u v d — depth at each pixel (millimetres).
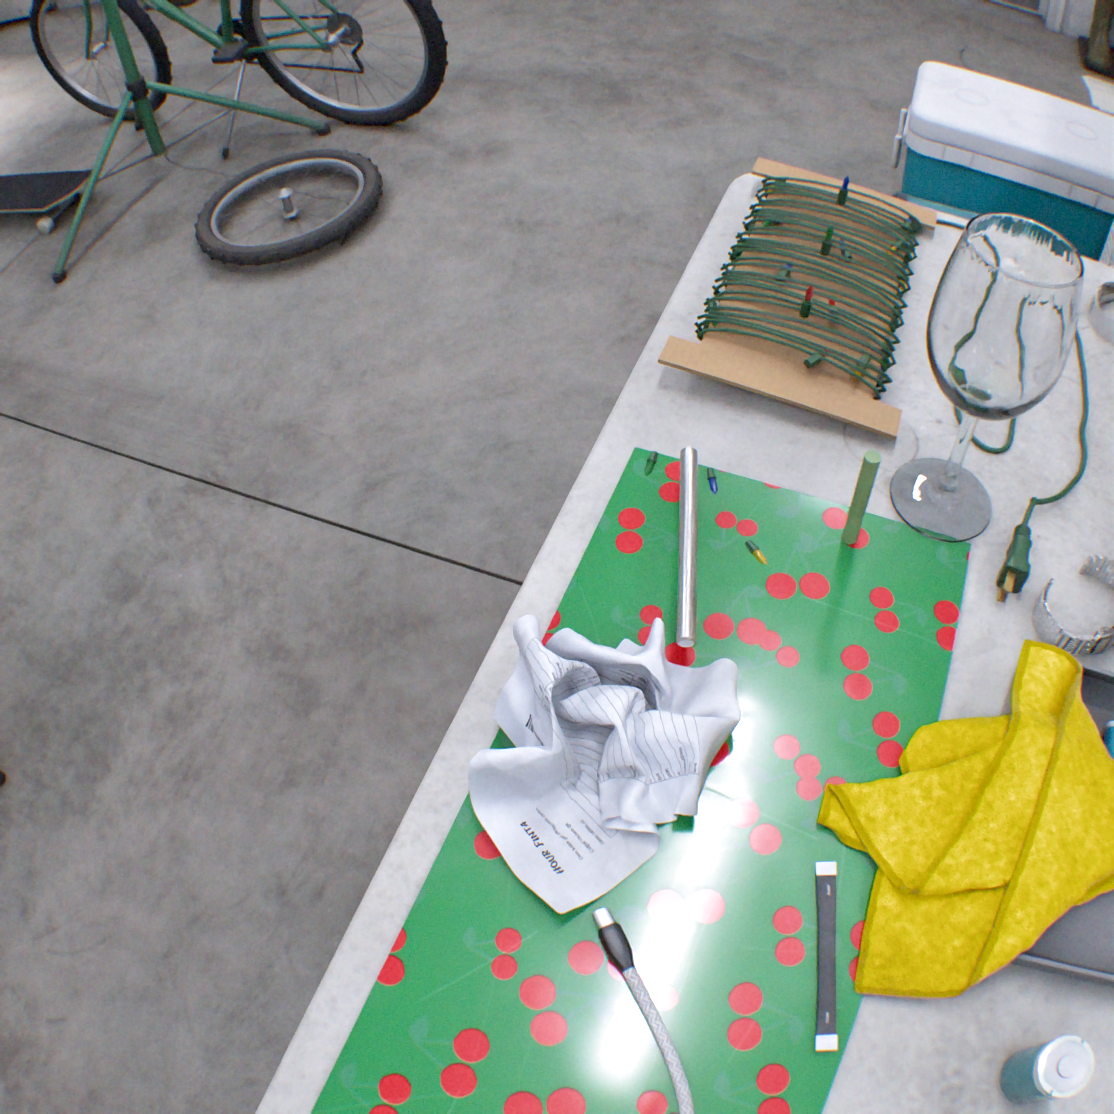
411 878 509
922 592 591
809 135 2289
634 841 511
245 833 1289
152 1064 1078
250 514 1639
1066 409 682
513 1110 426
